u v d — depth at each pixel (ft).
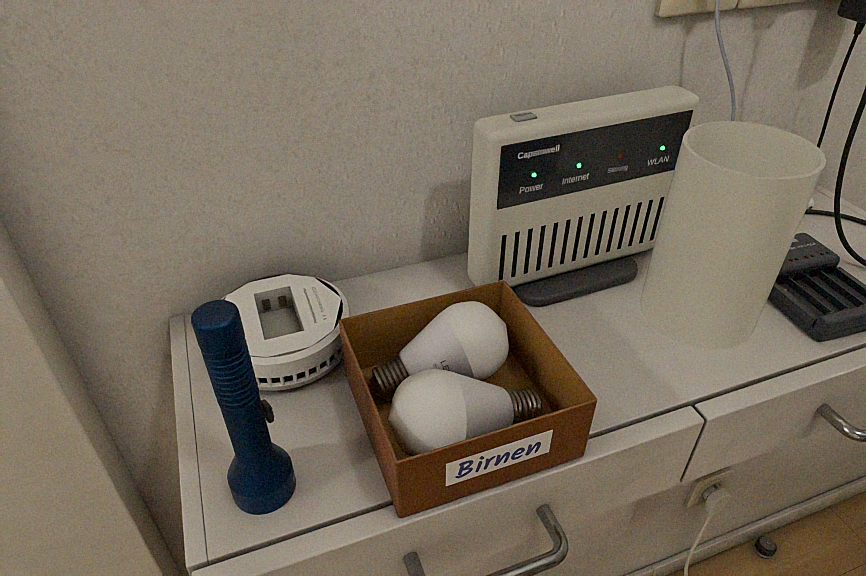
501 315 1.595
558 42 1.639
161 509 2.137
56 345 1.559
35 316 1.459
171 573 2.217
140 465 1.982
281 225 1.660
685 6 1.681
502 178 1.495
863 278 1.843
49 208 1.418
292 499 1.255
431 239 1.872
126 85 1.327
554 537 1.324
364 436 1.380
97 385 1.746
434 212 1.817
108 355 1.702
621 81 1.785
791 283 1.747
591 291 1.775
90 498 1.765
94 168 1.403
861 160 2.412
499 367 1.437
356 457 1.336
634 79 1.798
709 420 1.433
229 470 1.220
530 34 1.597
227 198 1.560
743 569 4.343
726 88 1.945
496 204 1.538
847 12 1.797
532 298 1.720
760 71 1.955
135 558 1.987
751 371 1.540
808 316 1.627
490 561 3.206
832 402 1.628
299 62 1.429
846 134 2.287
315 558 1.174
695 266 1.486
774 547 4.367
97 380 1.736
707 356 1.581
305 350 1.415
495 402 1.281
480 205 1.566
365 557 1.237
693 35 1.782
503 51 1.597
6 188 1.361
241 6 1.318
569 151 1.529
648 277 1.671
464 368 1.384
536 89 1.699
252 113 1.458
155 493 2.080
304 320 1.495
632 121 1.555
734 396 1.484
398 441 1.256
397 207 1.760
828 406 1.606
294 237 1.696
